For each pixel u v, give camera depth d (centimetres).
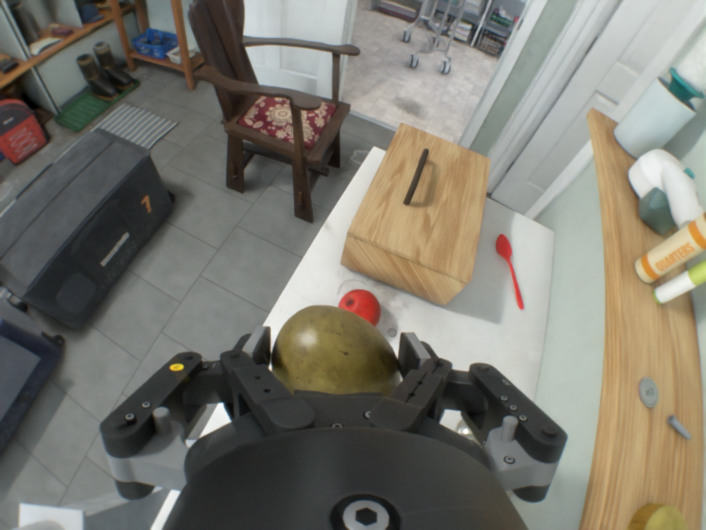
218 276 141.9
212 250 147.7
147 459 7.0
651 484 16.1
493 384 11.7
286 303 49.0
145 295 130.5
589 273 48.3
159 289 133.2
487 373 12.7
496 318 53.8
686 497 15.6
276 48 177.1
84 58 168.8
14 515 71.9
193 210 156.6
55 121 170.2
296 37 169.0
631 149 36.2
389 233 45.4
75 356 110.0
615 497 15.5
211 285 139.2
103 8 175.8
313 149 130.6
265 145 130.5
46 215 95.6
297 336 15.4
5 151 136.5
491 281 57.4
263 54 182.9
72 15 154.1
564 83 128.4
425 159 49.5
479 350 50.3
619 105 53.1
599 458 17.7
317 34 165.5
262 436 8.2
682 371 21.3
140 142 172.2
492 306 54.8
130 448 7.0
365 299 44.9
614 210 29.8
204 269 142.3
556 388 43.5
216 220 156.1
